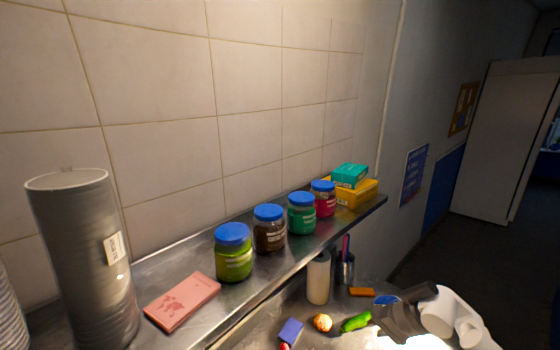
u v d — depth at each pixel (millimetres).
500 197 3697
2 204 557
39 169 578
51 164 588
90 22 583
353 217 1041
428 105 2320
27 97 545
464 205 3972
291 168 1171
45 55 549
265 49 915
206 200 878
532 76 3264
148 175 726
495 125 3544
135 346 570
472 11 2444
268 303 1224
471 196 3890
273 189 1114
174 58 708
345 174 1113
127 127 665
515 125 3436
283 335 1141
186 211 834
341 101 1339
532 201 4518
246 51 862
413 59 1847
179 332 591
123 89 643
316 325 1190
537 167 5269
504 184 3637
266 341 1133
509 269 3009
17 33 523
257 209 827
